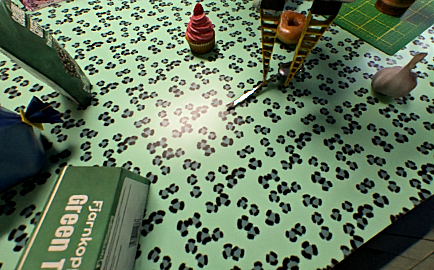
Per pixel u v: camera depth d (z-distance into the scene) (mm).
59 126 284
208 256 213
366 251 362
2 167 200
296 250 217
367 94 322
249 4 438
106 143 273
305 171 259
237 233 224
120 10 417
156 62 348
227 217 231
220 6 432
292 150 273
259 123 293
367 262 331
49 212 160
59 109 298
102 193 167
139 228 218
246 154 269
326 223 230
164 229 224
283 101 313
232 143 276
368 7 430
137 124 288
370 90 326
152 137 279
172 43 373
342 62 356
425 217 377
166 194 242
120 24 396
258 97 315
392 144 280
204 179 252
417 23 404
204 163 262
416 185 254
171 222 228
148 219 229
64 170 176
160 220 228
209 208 236
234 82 329
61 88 265
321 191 247
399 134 288
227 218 231
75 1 426
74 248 148
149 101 308
